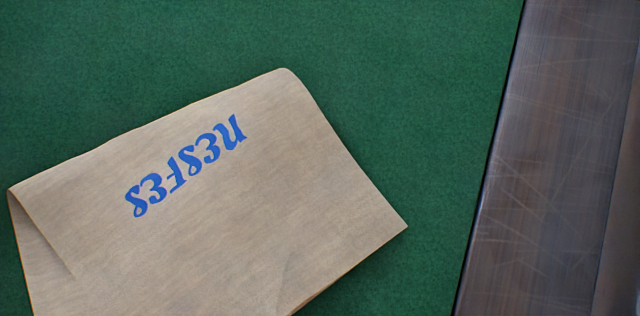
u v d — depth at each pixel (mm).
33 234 520
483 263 527
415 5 584
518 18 584
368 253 519
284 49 570
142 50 565
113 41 566
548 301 521
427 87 565
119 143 524
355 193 531
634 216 603
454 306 520
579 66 574
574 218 539
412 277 523
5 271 514
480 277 525
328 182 529
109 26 570
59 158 539
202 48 567
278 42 571
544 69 572
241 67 564
